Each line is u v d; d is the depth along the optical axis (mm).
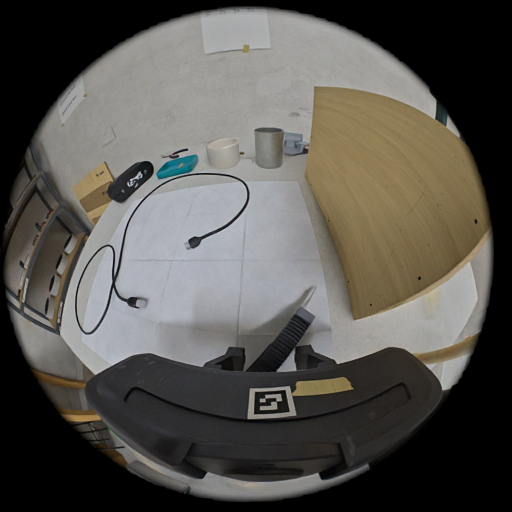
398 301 71
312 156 217
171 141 458
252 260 186
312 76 219
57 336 397
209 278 178
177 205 261
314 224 209
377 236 100
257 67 219
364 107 61
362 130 80
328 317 141
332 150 148
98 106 173
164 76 201
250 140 432
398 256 75
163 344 137
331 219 190
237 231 212
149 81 197
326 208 202
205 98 322
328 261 176
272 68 218
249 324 147
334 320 139
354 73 141
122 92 185
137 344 135
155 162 443
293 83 261
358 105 66
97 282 187
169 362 77
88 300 167
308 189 255
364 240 120
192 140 469
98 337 133
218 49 141
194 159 337
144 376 56
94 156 390
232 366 105
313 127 179
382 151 68
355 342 121
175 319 153
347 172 130
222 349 134
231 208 239
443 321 80
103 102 172
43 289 368
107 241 240
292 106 343
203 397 50
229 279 175
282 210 227
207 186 283
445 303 94
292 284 165
